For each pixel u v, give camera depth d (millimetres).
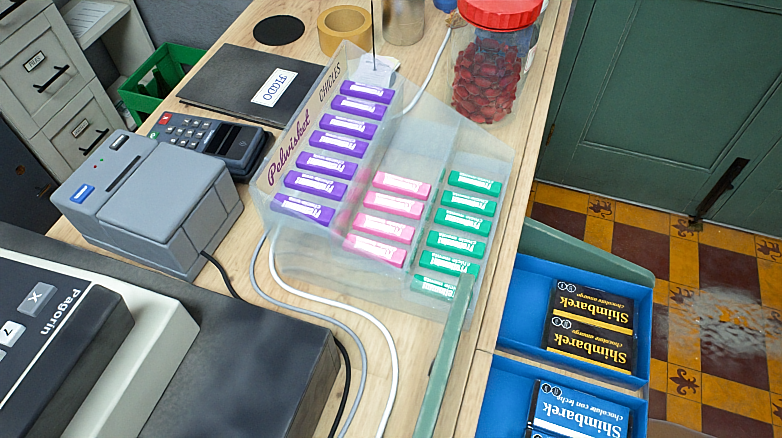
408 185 612
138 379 405
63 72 1588
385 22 896
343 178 572
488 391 773
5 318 437
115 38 2009
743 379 1494
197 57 1988
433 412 374
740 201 1716
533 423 723
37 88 1570
